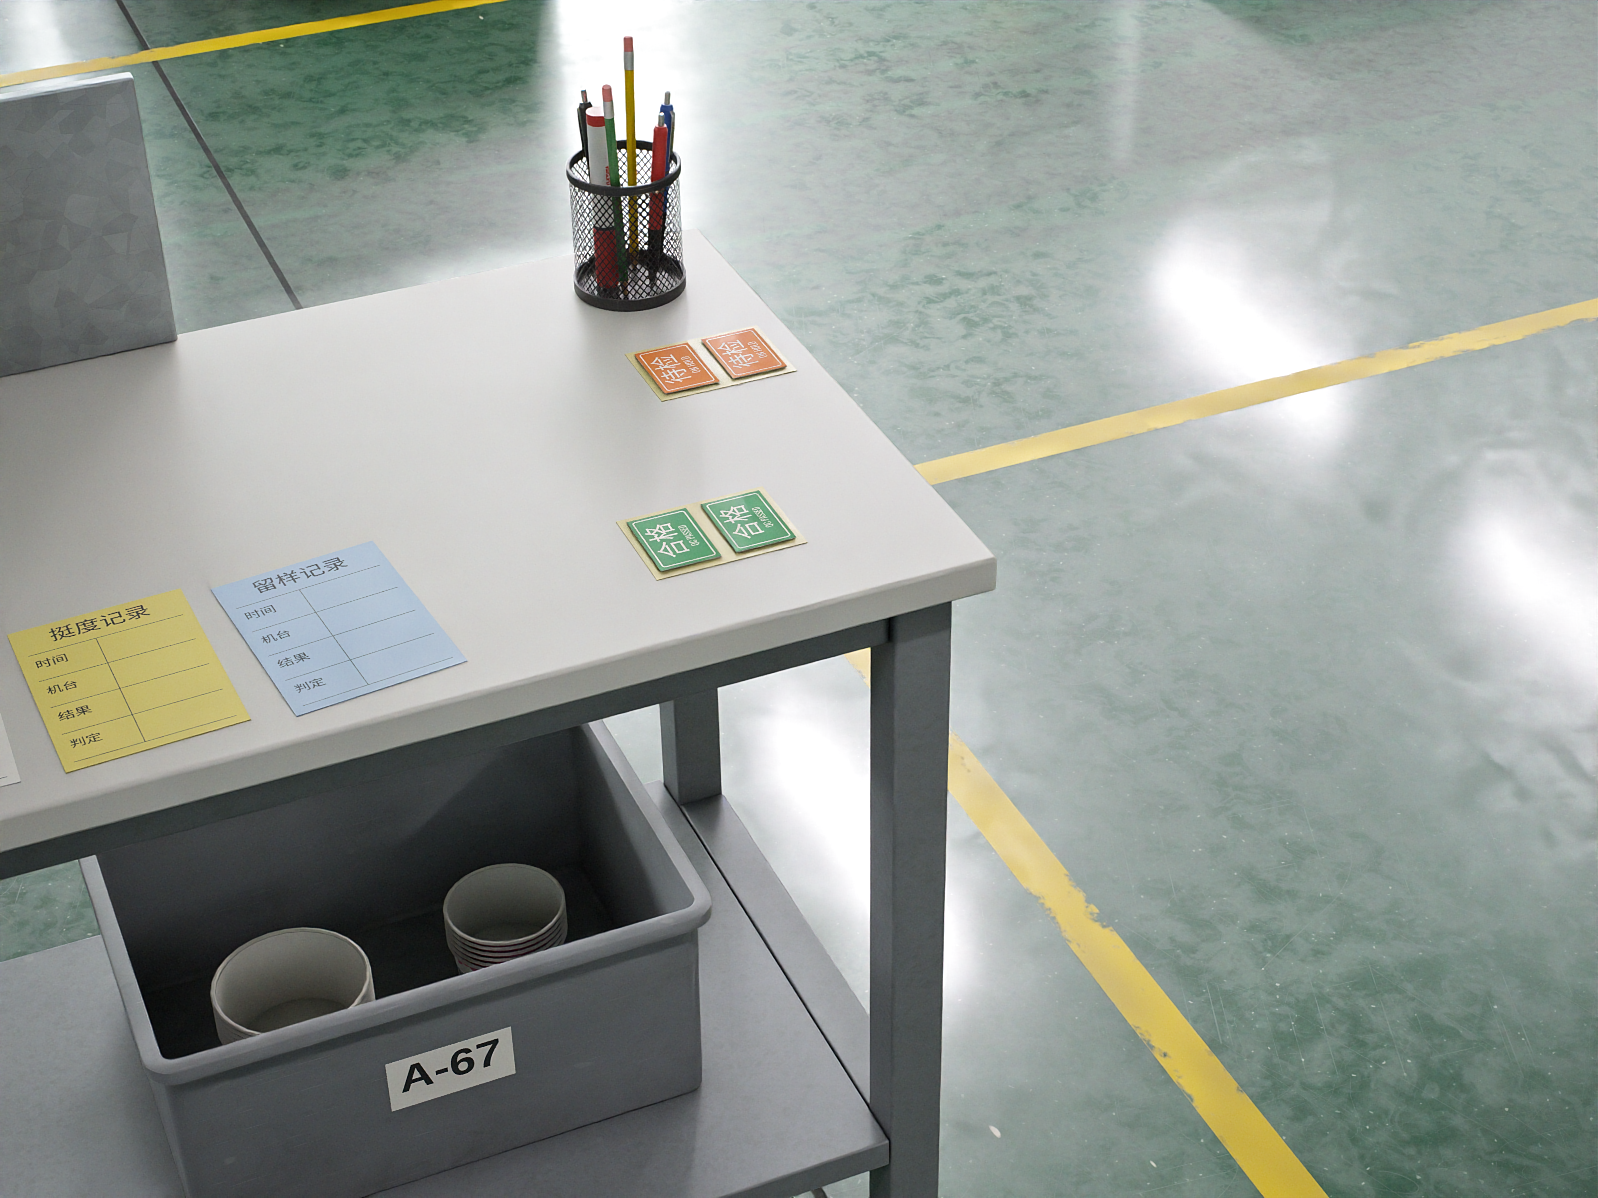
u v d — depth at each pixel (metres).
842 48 4.289
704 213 3.788
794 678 2.836
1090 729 2.753
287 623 1.539
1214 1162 2.243
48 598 1.566
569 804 2.076
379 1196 1.828
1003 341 3.456
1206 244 3.681
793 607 1.546
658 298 1.856
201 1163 1.746
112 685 1.490
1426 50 4.244
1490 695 2.792
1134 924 2.497
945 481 3.168
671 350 1.804
